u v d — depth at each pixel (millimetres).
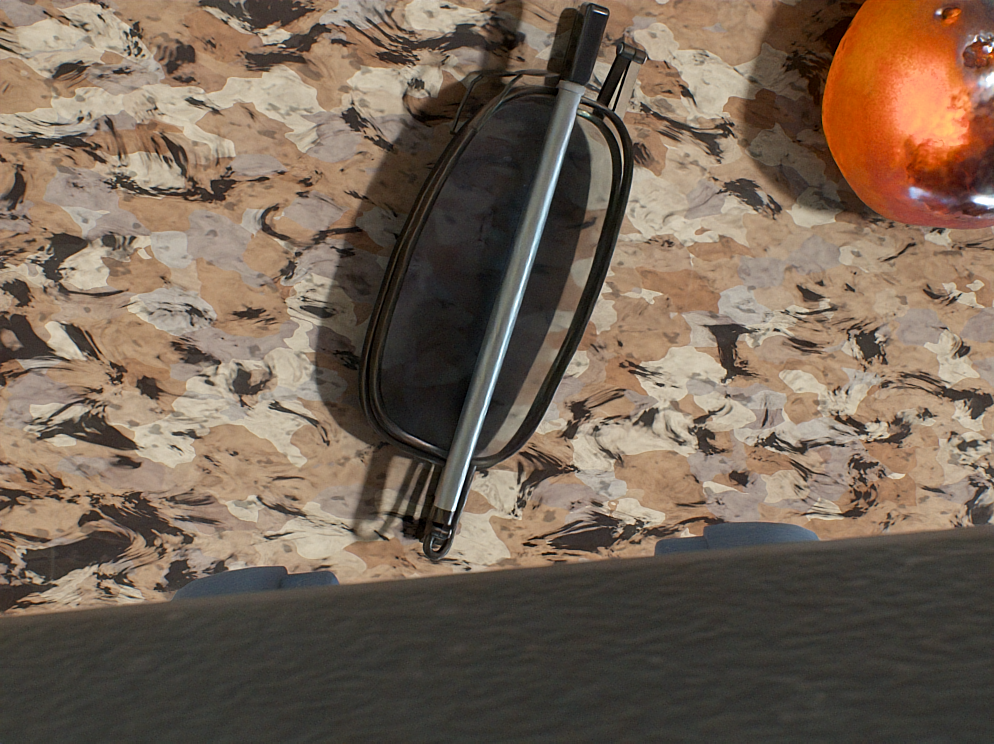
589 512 324
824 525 340
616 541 327
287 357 302
